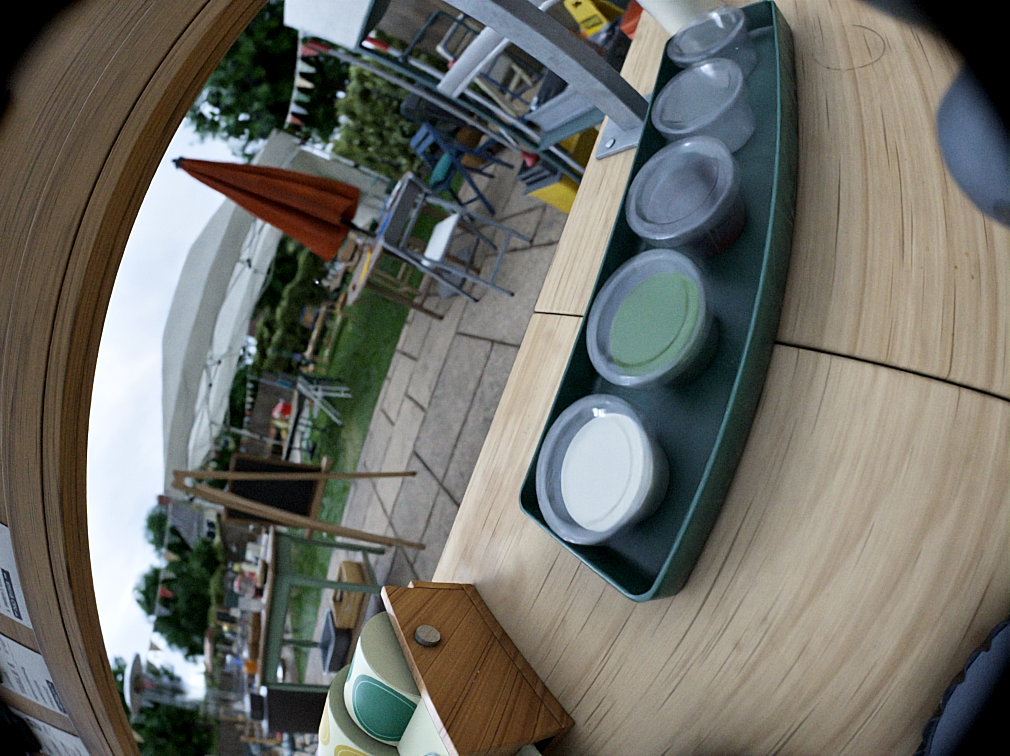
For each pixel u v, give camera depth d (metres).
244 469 1.874
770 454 0.125
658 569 0.149
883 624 0.066
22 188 0.062
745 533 0.125
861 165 0.099
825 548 0.096
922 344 0.077
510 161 2.870
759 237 0.144
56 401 0.088
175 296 4.210
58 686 0.083
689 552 0.128
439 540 2.090
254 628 1.905
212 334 3.548
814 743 0.065
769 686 0.091
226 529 10.971
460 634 0.202
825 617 0.086
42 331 0.079
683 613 0.134
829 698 0.070
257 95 7.169
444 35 2.875
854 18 0.080
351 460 4.309
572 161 1.428
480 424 2.068
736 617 0.115
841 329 0.108
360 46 0.867
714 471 0.123
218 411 6.217
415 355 3.328
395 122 5.430
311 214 2.316
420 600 0.221
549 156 1.277
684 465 0.155
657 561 0.151
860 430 0.095
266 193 2.049
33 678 0.079
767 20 0.128
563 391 0.205
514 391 0.290
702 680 0.114
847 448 0.099
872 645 0.067
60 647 0.088
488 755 0.136
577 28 2.359
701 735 0.102
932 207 0.070
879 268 0.094
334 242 2.481
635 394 0.189
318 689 2.177
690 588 0.136
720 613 0.121
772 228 0.117
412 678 0.164
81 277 0.085
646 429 0.178
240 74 5.722
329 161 3.863
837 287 0.111
